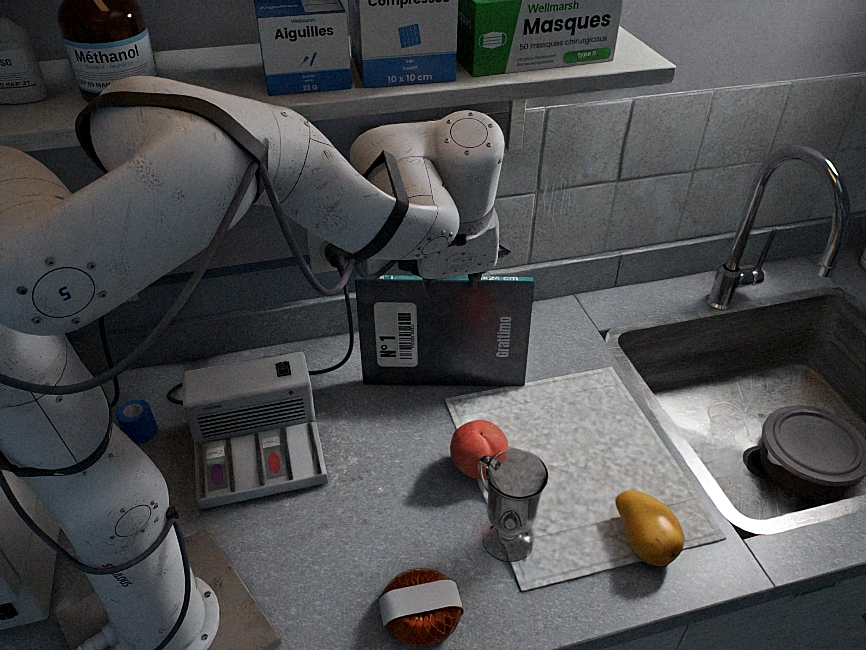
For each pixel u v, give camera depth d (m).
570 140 1.188
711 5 1.113
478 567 0.954
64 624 0.873
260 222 1.139
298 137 0.594
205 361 1.246
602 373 1.230
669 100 1.192
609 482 1.056
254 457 1.050
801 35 1.191
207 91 0.551
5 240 0.430
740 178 1.341
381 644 0.874
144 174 0.455
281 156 0.582
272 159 0.577
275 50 0.792
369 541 0.981
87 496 0.647
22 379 0.537
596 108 1.164
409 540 0.983
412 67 0.839
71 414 0.584
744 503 1.265
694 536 0.989
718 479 1.304
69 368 0.574
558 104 1.150
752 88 1.221
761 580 0.944
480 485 1.049
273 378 1.061
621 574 0.948
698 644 1.044
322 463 1.044
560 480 1.057
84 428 0.601
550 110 1.143
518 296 1.092
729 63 1.188
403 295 1.097
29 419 0.561
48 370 0.552
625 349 1.353
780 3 1.143
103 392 0.643
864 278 1.452
